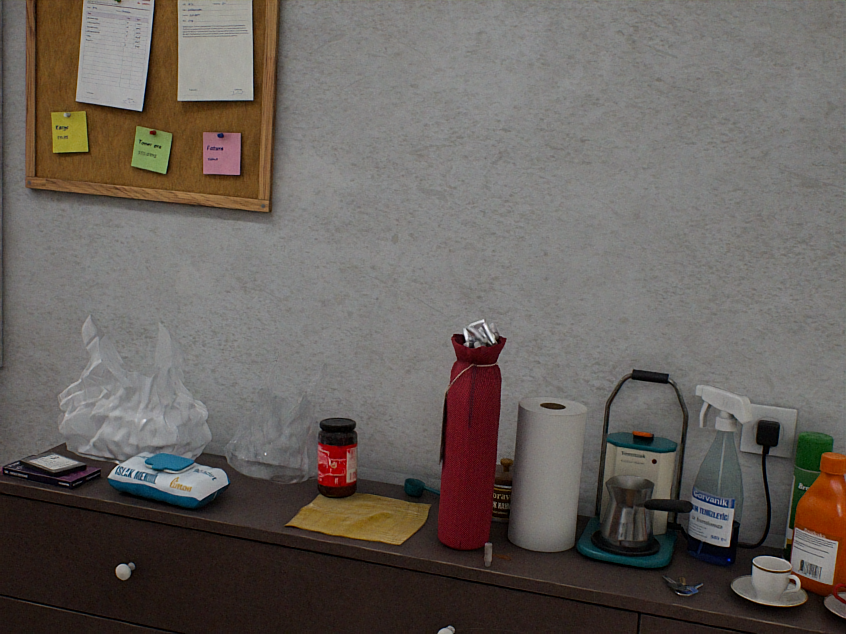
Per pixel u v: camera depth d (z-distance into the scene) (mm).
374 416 2248
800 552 1880
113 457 2250
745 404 1911
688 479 2090
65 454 2295
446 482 1944
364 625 1964
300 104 2191
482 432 1911
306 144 2200
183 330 2339
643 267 2054
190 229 2299
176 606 2067
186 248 2308
